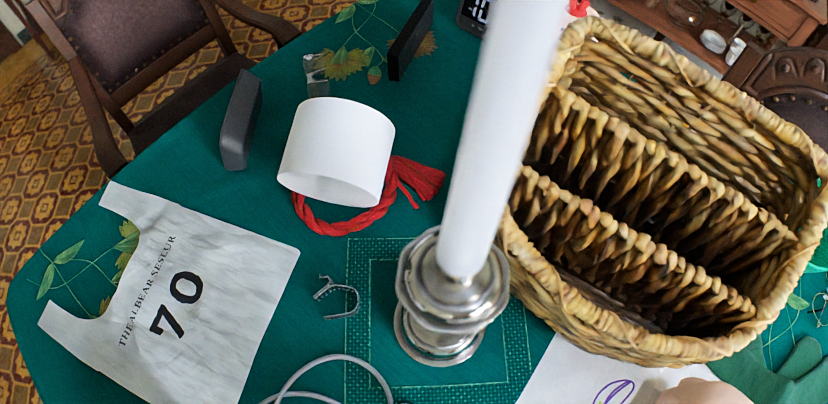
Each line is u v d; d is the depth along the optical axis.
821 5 0.855
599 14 1.639
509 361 0.460
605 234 0.385
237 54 1.101
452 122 0.619
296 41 0.697
